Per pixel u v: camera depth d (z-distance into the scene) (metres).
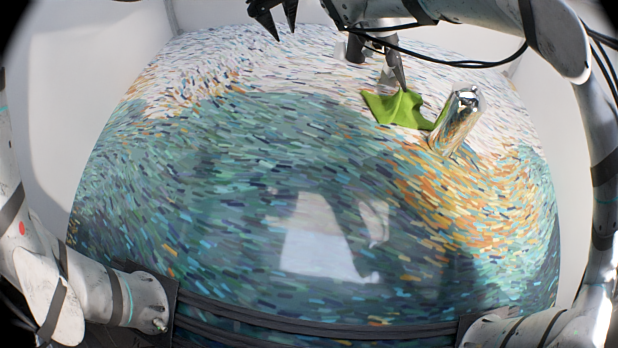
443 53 0.914
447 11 0.193
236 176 0.593
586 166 0.324
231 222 0.537
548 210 0.542
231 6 0.899
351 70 0.794
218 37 0.939
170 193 0.567
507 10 0.105
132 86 0.807
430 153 0.635
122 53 0.668
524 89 0.783
